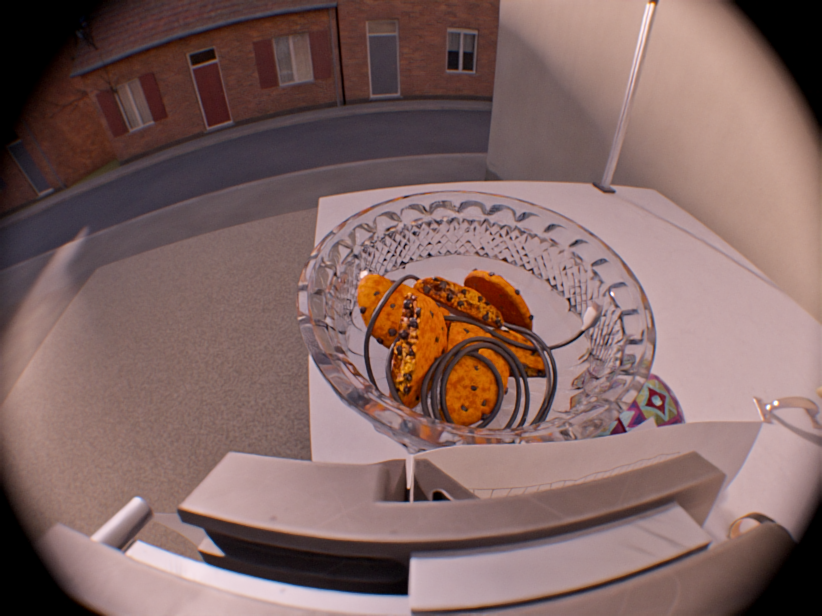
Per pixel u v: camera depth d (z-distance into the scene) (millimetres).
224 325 1599
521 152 1902
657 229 638
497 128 2116
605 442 118
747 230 618
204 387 1301
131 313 1683
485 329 245
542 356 237
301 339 1530
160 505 866
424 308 200
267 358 1441
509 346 253
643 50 470
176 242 2361
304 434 1169
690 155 752
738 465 162
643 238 596
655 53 710
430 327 204
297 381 1352
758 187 547
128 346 1466
